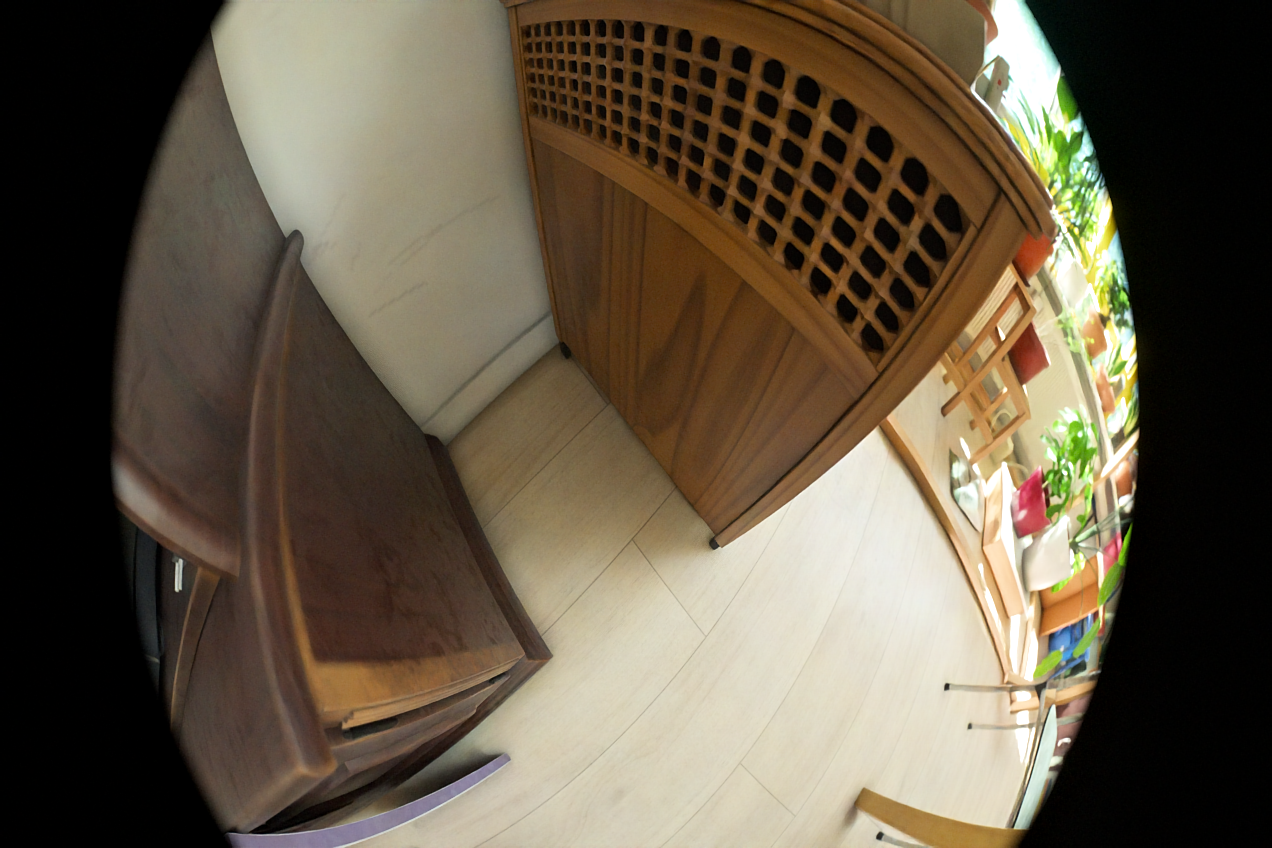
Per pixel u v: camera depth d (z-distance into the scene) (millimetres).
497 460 706
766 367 282
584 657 543
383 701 124
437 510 463
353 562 175
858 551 619
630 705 505
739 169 197
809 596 585
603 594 597
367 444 304
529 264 624
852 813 320
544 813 391
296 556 108
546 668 530
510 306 653
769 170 178
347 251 301
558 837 367
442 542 410
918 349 135
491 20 250
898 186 106
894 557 602
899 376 157
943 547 591
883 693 453
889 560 600
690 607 588
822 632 547
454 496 589
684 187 251
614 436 740
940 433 768
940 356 120
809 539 640
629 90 226
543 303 729
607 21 184
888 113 84
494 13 244
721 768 440
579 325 631
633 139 273
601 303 503
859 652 513
